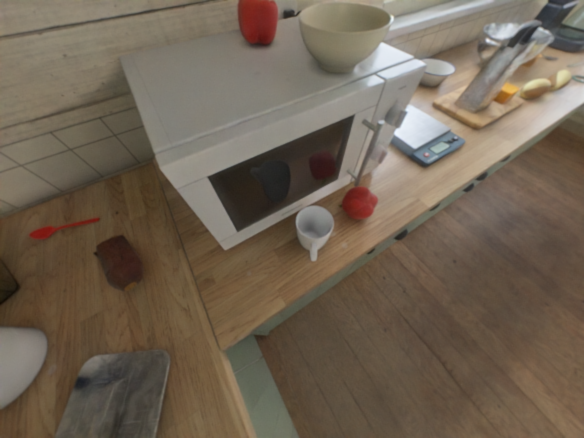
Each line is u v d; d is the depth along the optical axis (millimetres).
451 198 1213
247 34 403
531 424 962
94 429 304
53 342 393
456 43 1092
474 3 901
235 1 505
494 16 1101
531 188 1720
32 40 389
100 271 467
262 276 457
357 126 402
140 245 501
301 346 1140
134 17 436
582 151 1953
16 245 505
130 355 373
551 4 1028
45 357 381
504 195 1684
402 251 1433
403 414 986
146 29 458
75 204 571
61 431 321
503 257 1401
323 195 545
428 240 1476
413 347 1131
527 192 1698
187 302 429
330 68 356
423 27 816
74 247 500
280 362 1102
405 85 390
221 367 369
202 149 261
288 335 1169
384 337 1157
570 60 1009
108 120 532
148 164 653
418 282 1318
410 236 1495
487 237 1483
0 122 441
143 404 337
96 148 561
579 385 1036
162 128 282
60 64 428
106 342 392
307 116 312
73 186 598
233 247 495
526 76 929
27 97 436
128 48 464
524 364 1084
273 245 497
